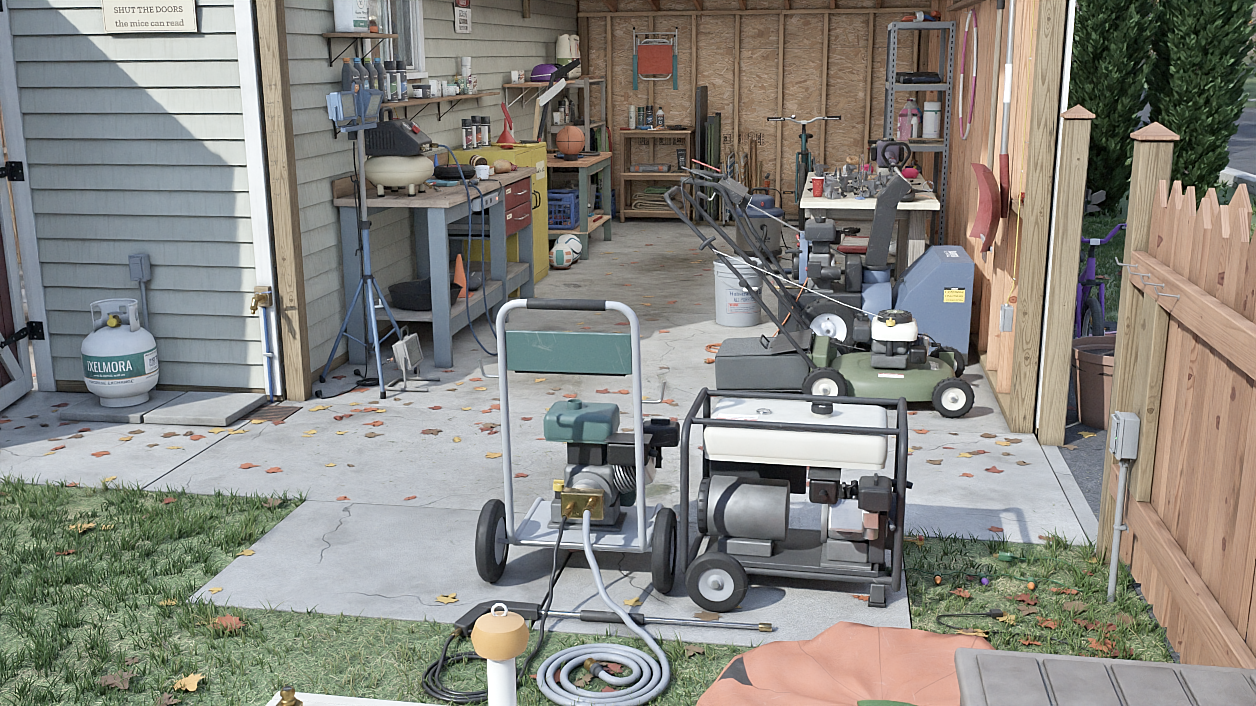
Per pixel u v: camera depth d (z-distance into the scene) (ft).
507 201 23.331
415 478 14.960
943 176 27.358
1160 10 36.447
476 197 21.315
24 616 11.132
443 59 25.205
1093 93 37.092
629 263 30.193
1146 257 11.157
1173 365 10.431
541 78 31.383
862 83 36.826
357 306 20.265
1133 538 11.575
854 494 11.112
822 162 37.315
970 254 22.964
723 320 23.187
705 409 12.515
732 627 10.960
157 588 11.813
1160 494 10.713
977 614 11.163
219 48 17.201
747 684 9.749
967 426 16.853
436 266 19.849
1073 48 37.240
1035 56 15.562
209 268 18.074
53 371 18.936
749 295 22.944
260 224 17.702
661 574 11.345
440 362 20.245
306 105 18.737
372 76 20.202
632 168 37.207
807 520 13.515
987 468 15.123
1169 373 10.546
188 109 17.492
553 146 35.070
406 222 23.354
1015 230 17.431
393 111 22.432
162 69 17.438
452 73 25.716
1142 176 11.357
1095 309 18.665
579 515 11.823
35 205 18.304
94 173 18.019
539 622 11.139
